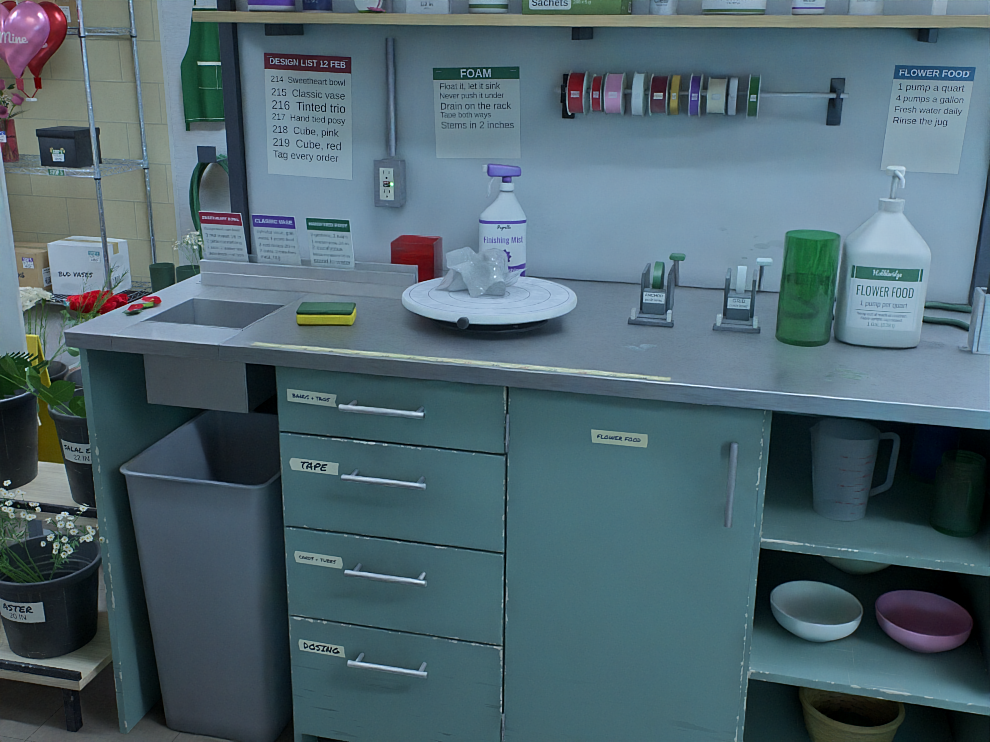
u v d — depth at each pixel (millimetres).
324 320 2097
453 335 2050
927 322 2163
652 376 1819
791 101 2273
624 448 1863
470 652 2063
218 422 2530
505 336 2046
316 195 2600
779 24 2049
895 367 1881
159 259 5719
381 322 2134
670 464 1851
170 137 5492
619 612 1959
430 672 2100
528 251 2510
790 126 2288
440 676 2096
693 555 1890
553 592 1981
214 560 2193
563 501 1922
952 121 2209
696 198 2380
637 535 1905
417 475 1980
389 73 2448
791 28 2233
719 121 2321
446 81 2441
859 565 2246
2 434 2602
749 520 1845
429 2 2293
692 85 2220
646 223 2423
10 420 2605
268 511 2149
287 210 2631
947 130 2216
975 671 1961
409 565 2040
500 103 2425
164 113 5466
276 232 2337
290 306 2247
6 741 2345
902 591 2113
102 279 5386
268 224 2332
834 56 2228
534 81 2393
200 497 2149
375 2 2352
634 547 1914
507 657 2046
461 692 2095
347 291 2338
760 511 1856
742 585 1883
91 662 2381
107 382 2177
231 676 2285
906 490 2079
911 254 1931
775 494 2054
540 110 2408
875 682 1923
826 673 1947
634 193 2410
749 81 2193
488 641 2046
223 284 2408
